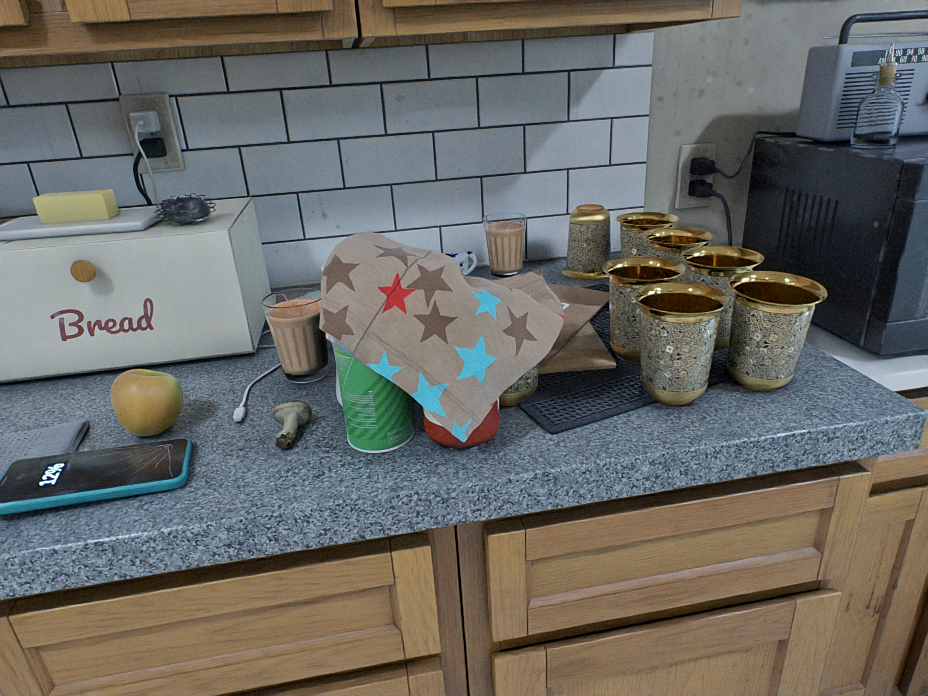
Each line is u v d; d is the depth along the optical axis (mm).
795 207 991
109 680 588
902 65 904
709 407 646
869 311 871
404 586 601
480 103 1035
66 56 910
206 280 773
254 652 607
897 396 645
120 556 519
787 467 611
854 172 865
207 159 996
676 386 627
